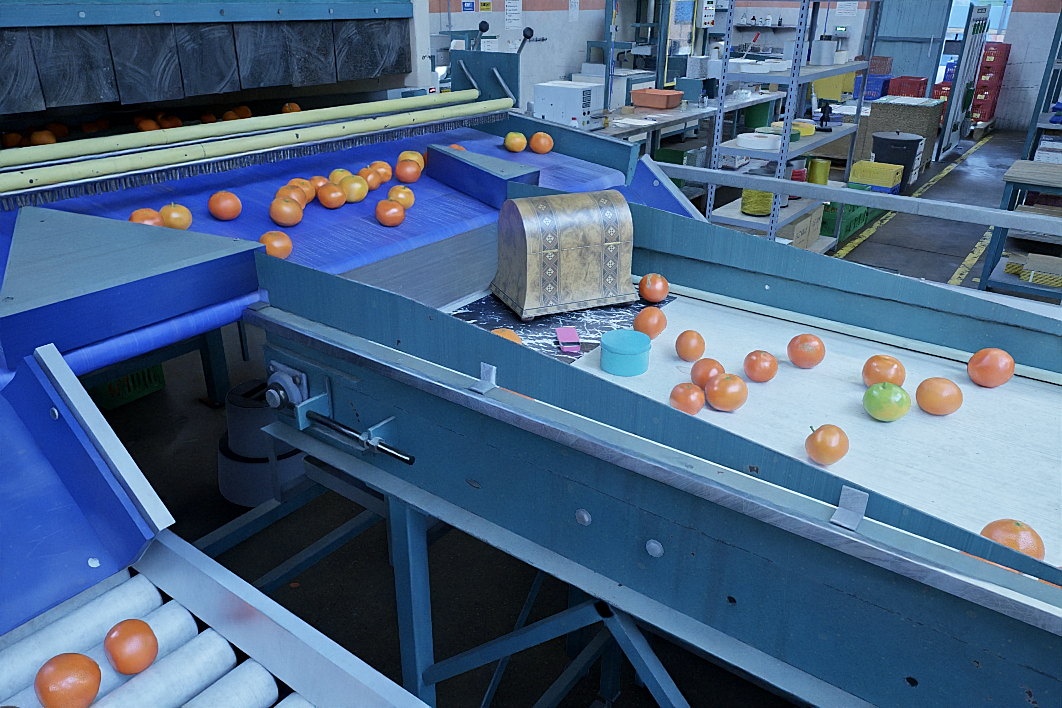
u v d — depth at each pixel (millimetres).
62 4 1536
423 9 2286
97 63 3412
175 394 3786
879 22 12435
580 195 1409
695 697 2184
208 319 1194
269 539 2794
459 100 2256
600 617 980
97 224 1218
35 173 1295
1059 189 4438
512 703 2159
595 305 1426
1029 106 11416
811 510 762
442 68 6812
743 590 863
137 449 3331
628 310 1445
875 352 1289
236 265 1197
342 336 1135
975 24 8777
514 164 1766
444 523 1284
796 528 751
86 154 1476
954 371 1227
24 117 4009
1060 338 1172
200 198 1602
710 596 894
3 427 952
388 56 2393
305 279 1157
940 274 5536
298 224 1528
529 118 2245
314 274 1140
